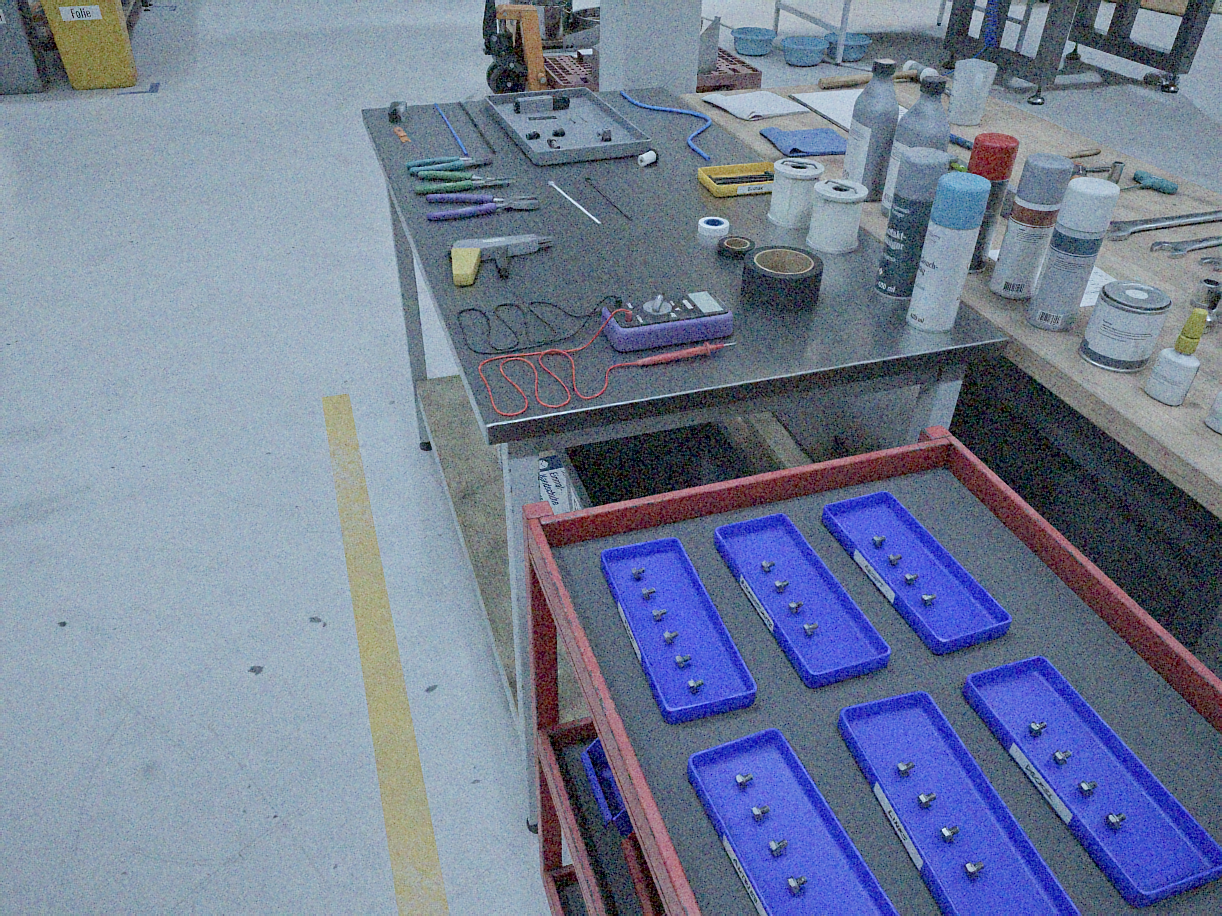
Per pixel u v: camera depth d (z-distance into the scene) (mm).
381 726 1795
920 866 677
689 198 1633
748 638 869
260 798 1666
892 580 932
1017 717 797
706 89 5369
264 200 3995
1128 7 5811
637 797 695
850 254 1450
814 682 814
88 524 2262
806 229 1528
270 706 1830
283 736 1774
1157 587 1233
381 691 1864
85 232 3688
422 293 3302
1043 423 1330
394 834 1613
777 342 1218
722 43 6536
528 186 1668
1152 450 1099
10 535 2225
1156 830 712
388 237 3697
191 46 6210
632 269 1392
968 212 1144
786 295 1276
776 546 970
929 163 1207
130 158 4400
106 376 2816
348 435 2584
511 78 5198
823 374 1169
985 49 5669
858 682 829
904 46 6553
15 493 2355
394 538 2239
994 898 667
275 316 3144
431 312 3186
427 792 1681
